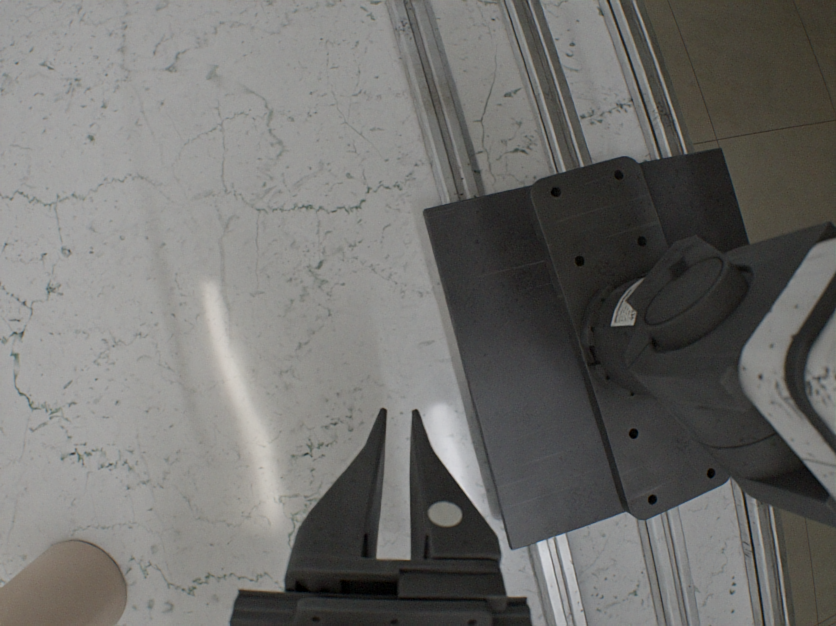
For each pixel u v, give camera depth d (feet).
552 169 0.962
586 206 0.862
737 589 0.987
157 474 0.884
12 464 0.855
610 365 0.786
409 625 0.387
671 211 0.914
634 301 0.607
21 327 0.869
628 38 0.953
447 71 0.972
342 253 0.936
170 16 0.922
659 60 0.949
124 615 0.863
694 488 0.860
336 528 0.458
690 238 0.610
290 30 0.945
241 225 0.919
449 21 0.978
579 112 0.996
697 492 0.861
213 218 0.915
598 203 0.865
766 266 0.452
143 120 0.909
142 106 0.910
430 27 0.904
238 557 0.891
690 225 0.917
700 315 0.460
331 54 0.951
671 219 0.913
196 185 0.914
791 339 0.346
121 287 0.892
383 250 0.944
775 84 3.894
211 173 0.918
